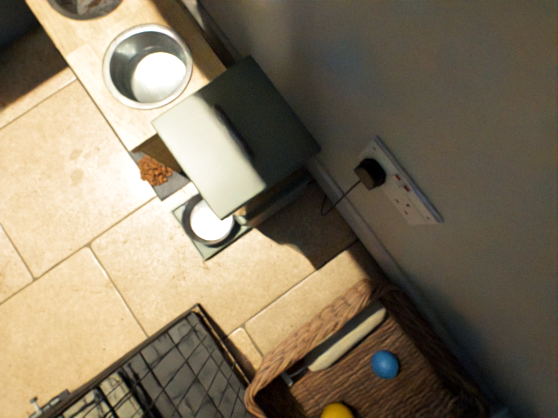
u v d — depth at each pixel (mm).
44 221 805
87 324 777
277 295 782
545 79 162
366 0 242
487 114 209
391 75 274
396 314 710
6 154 825
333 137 515
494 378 579
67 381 763
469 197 287
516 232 260
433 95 244
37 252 796
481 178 256
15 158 823
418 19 210
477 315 455
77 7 669
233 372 731
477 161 247
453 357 574
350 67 326
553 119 172
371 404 744
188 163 401
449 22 191
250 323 775
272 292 783
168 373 746
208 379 744
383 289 587
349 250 793
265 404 610
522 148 202
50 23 598
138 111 578
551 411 439
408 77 256
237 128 405
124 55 614
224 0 564
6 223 805
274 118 406
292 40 413
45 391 761
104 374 380
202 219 788
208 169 400
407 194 382
